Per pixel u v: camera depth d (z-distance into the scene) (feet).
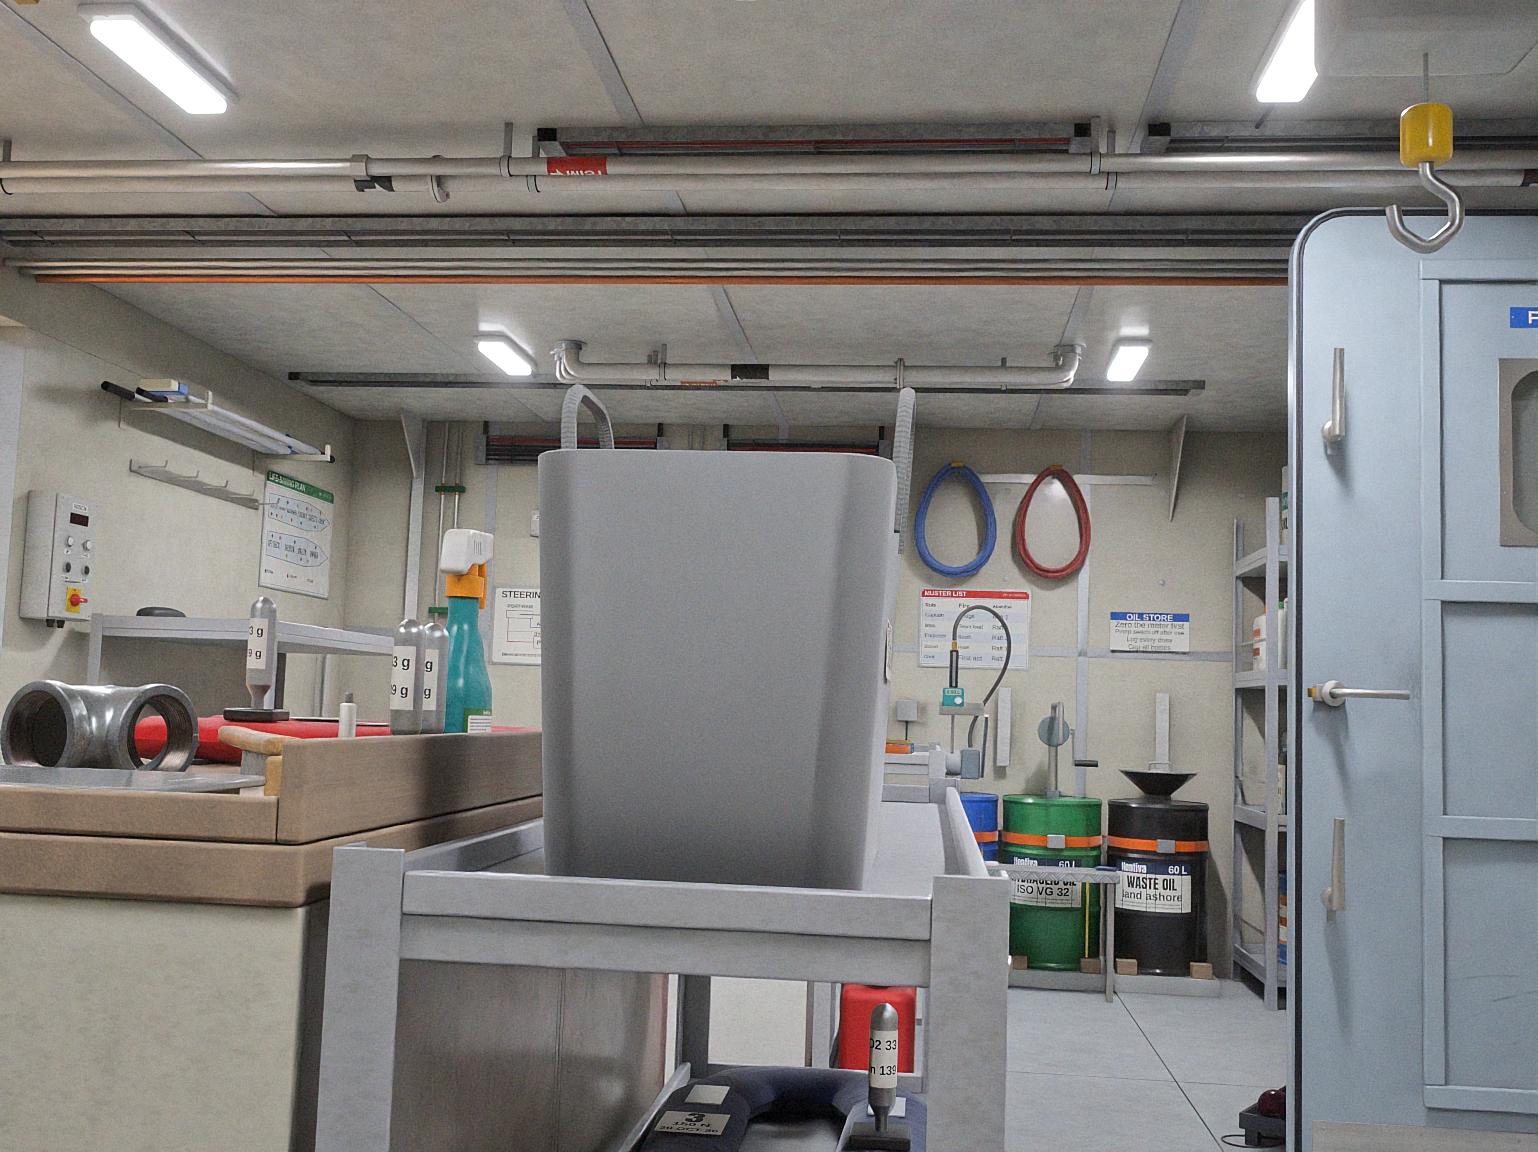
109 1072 2.387
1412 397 9.517
